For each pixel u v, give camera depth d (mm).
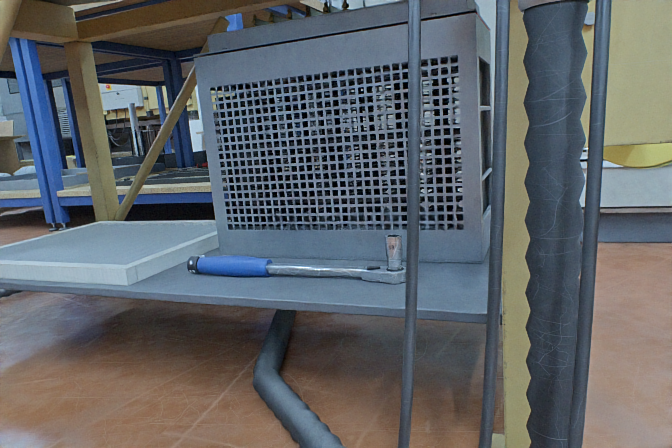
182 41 2468
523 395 438
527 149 311
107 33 1017
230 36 723
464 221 630
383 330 828
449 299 519
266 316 936
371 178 664
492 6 1180
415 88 289
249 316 944
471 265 630
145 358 799
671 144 471
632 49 424
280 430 576
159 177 2184
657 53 418
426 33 599
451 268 624
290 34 688
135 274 680
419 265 649
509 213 410
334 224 700
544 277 317
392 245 577
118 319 988
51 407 672
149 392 689
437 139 675
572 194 302
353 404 617
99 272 683
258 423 594
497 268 285
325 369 712
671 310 811
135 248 818
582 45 287
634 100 431
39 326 986
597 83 254
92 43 2236
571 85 289
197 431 588
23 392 720
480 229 625
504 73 271
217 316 958
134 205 2775
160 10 958
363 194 674
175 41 2453
